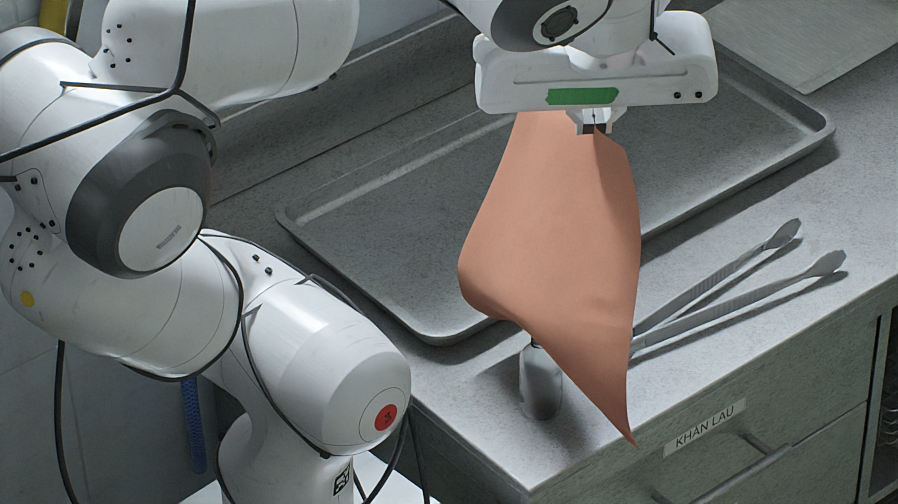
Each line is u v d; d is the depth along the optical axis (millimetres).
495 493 2326
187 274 1818
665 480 2471
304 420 1917
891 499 3290
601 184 2170
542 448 2316
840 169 2639
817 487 2677
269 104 2588
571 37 1927
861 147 2669
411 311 2465
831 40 2821
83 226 1651
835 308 2463
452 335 2398
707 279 2466
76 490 2719
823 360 2552
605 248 2181
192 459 2662
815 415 2597
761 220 2574
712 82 2087
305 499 2035
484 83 2073
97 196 1642
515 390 2379
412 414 1983
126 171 1643
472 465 2339
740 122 2701
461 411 2357
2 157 1649
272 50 1714
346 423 1909
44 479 2677
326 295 1970
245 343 1935
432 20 2692
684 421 2381
